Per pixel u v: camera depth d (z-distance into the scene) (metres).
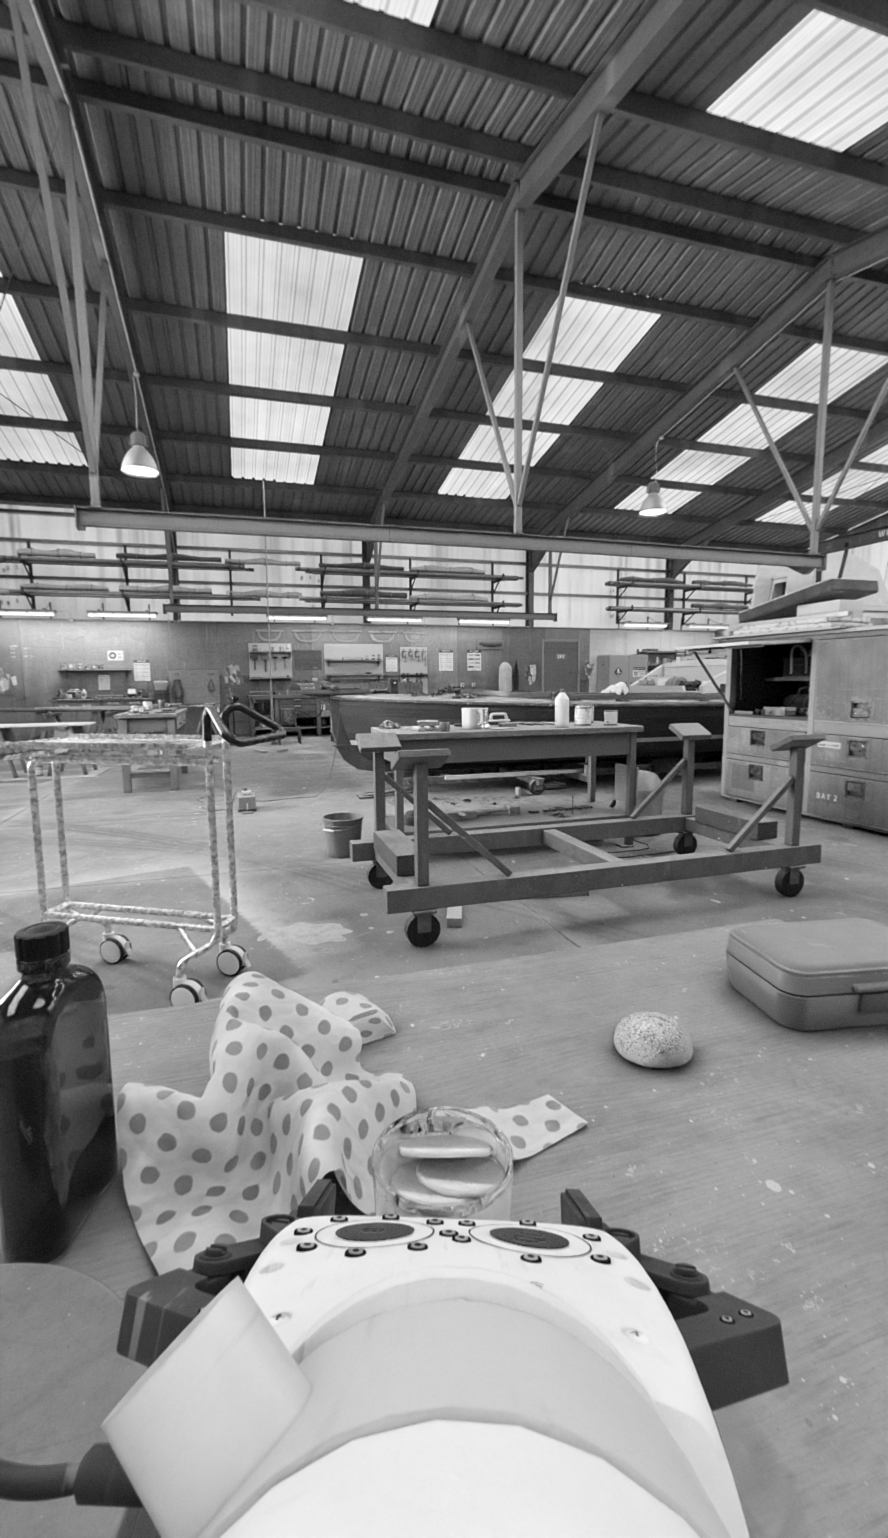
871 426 11.189
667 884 3.522
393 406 9.939
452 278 7.613
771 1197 0.465
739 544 16.711
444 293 7.833
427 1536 0.052
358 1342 0.086
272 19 4.825
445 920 3.027
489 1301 0.101
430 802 2.660
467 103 5.524
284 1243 0.164
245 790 5.739
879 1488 0.300
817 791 4.977
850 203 6.726
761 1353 0.158
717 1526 0.070
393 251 7.127
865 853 4.099
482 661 15.243
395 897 2.637
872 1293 0.393
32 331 8.030
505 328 8.486
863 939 0.741
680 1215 0.450
